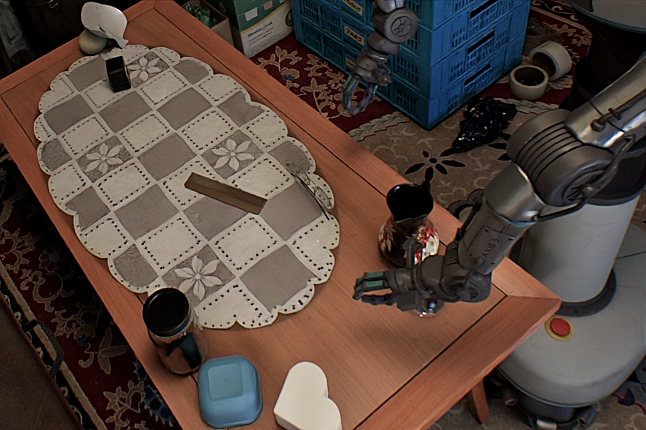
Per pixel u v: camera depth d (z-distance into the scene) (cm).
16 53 239.2
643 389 137.1
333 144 136.7
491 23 185.0
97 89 164.8
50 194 143.3
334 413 95.5
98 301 179.3
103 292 123.1
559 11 221.2
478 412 135.2
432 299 106.5
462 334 104.4
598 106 70.1
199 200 133.5
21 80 174.3
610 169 69.3
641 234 134.3
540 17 221.1
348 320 109.4
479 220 80.5
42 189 144.9
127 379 162.0
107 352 168.2
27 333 176.9
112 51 174.5
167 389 107.5
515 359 123.8
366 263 116.1
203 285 119.4
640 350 120.2
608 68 91.9
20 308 182.9
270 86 152.9
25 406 123.8
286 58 233.2
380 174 128.8
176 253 125.6
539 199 73.6
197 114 151.0
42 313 180.3
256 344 109.8
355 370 103.5
